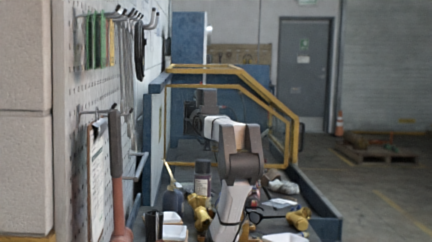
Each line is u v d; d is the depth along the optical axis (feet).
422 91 34.595
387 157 25.638
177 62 14.264
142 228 6.544
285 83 36.037
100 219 3.672
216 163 11.054
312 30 35.419
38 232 3.106
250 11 35.136
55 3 3.053
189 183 9.047
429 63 34.354
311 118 36.184
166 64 17.785
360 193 20.555
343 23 34.373
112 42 3.964
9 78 2.999
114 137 4.143
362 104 35.039
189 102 5.641
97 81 4.210
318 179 22.745
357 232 16.127
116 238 4.169
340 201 19.440
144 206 7.464
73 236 3.444
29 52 2.969
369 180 22.637
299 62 35.762
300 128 36.340
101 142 3.669
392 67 34.595
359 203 19.203
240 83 14.186
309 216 6.541
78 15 3.300
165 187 10.377
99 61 3.665
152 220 5.186
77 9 3.416
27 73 2.986
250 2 35.060
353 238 15.608
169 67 11.494
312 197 9.182
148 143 7.637
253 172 4.286
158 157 9.278
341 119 34.041
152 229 5.207
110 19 3.887
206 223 6.396
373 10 34.320
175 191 6.807
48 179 3.107
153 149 7.920
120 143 4.160
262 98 14.185
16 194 3.087
